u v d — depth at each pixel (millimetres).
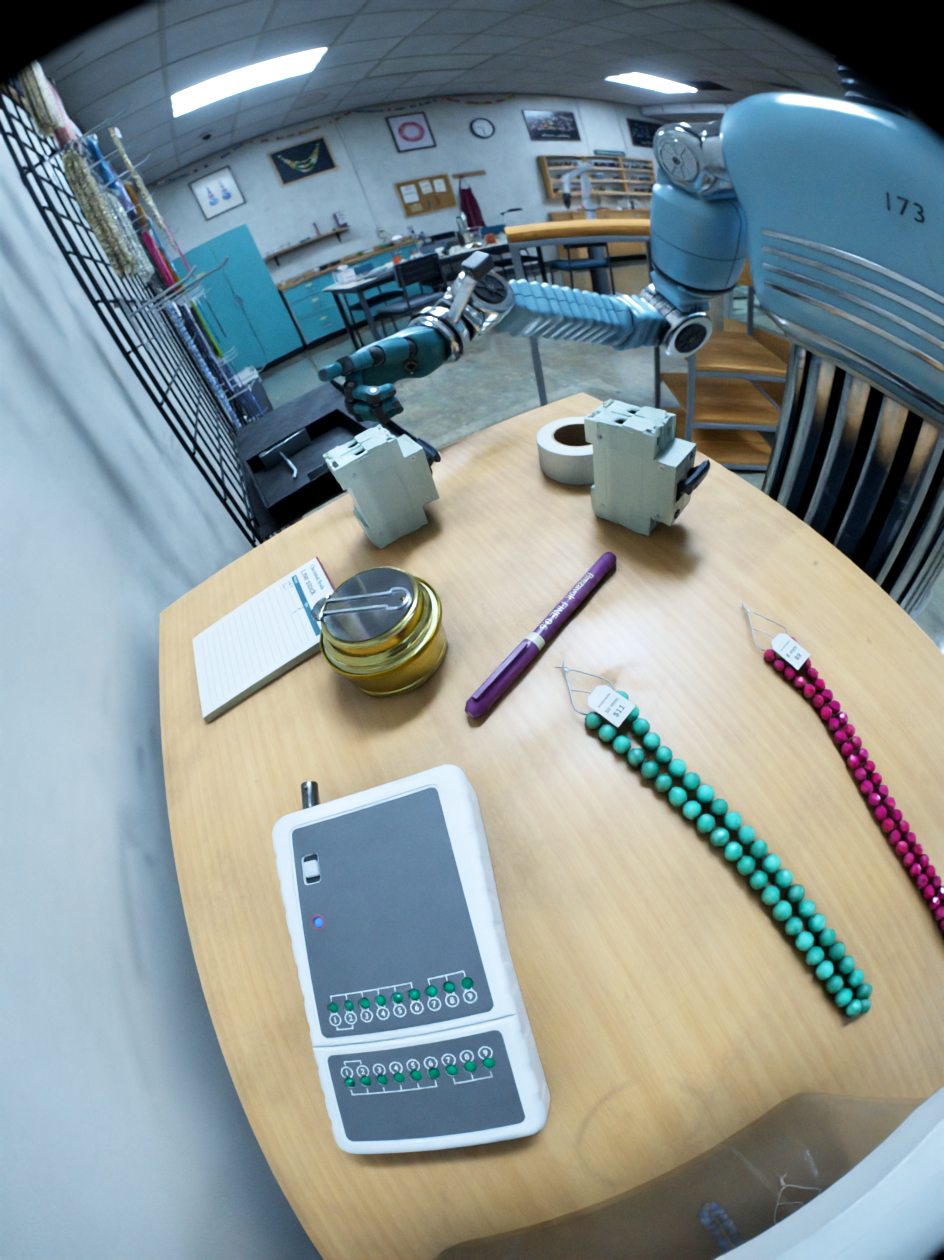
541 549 300
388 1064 139
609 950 170
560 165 3225
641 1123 123
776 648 207
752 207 166
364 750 255
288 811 248
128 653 362
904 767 158
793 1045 118
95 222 223
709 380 1469
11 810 166
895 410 202
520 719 240
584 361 2309
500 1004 144
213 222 2804
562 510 316
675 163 194
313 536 382
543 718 237
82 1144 84
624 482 261
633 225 780
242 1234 102
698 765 200
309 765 260
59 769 218
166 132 1137
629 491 264
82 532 349
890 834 144
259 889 227
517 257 952
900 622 195
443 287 4537
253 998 194
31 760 197
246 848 242
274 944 208
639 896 179
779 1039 123
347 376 331
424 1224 113
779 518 262
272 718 286
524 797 218
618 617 256
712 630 234
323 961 168
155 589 476
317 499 589
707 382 1462
